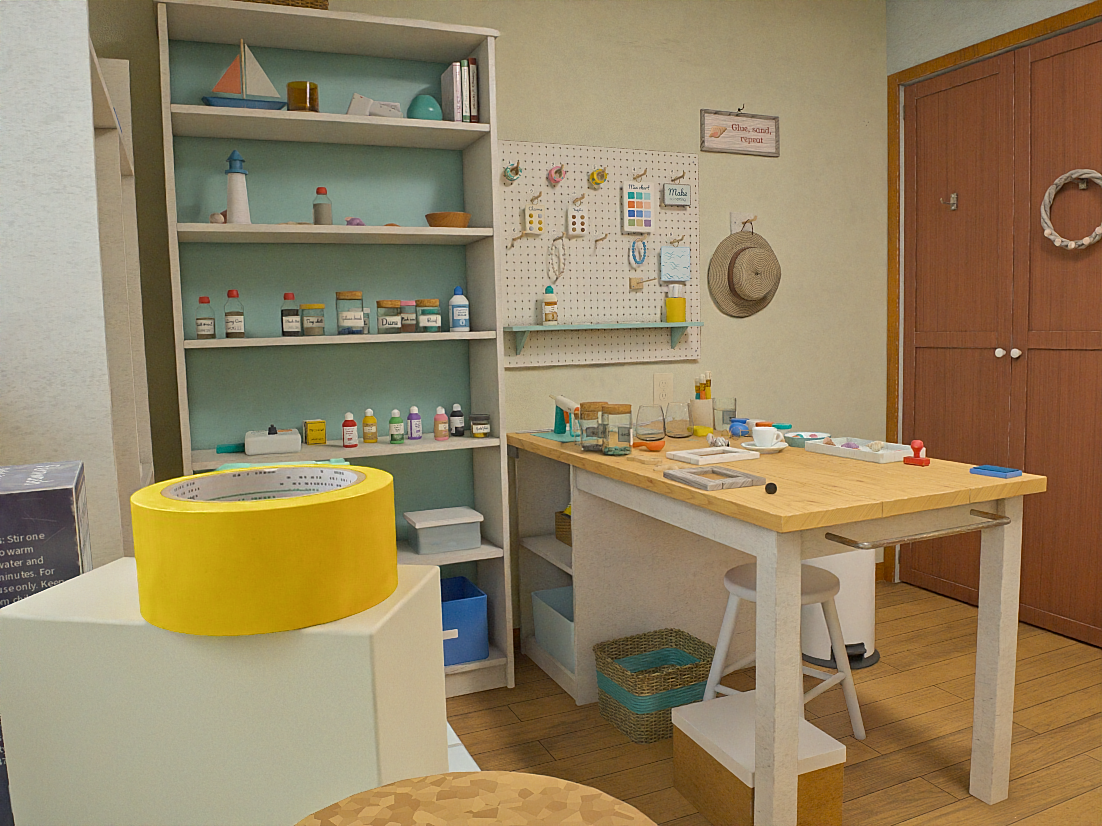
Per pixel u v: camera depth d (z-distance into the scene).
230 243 2.402
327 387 2.545
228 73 2.226
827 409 3.352
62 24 1.069
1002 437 2.984
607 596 2.442
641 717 2.181
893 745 2.133
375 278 2.576
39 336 1.090
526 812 0.172
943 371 3.219
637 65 2.896
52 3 1.062
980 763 1.859
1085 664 2.574
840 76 3.250
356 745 0.313
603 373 2.939
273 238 2.340
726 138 3.053
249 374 2.452
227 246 2.399
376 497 0.337
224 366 2.423
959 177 3.086
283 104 2.280
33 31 1.056
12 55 1.049
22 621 0.331
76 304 1.104
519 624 2.888
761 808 1.613
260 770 0.320
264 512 0.303
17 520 0.390
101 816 0.335
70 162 1.087
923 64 3.152
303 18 2.187
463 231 2.400
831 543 1.607
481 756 2.152
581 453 2.289
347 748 0.313
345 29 2.281
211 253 2.384
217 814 0.326
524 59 2.731
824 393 3.339
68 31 1.072
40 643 0.331
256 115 2.154
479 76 2.462
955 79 3.058
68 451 1.114
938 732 2.190
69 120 1.082
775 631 1.545
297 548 0.309
